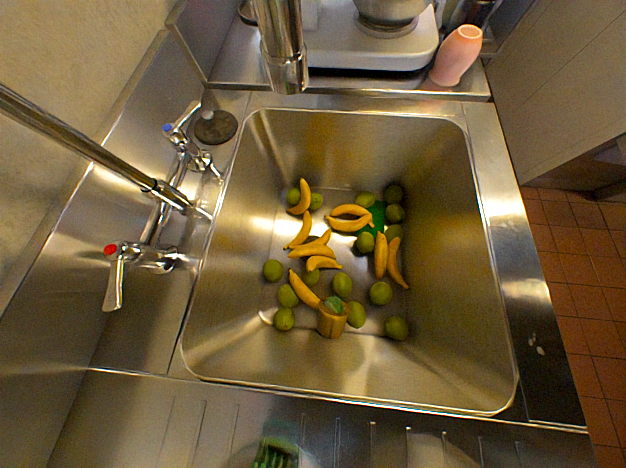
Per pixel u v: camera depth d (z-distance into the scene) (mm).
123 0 271
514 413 224
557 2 1190
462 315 329
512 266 280
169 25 334
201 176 342
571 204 1280
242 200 398
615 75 913
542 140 1209
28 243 200
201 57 402
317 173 595
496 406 232
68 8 218
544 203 1287
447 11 439
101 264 253
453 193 381
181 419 228
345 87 411
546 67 1222
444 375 312
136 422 228
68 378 229
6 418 185
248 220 433
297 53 90
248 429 224
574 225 1231
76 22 226
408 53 382
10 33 181
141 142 292
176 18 335
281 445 219
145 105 293
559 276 1129
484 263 295
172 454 218
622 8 909
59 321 216
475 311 303
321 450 216
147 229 261
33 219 205
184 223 312
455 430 220
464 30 349
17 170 192
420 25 411
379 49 386
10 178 188
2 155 183
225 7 468
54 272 209
